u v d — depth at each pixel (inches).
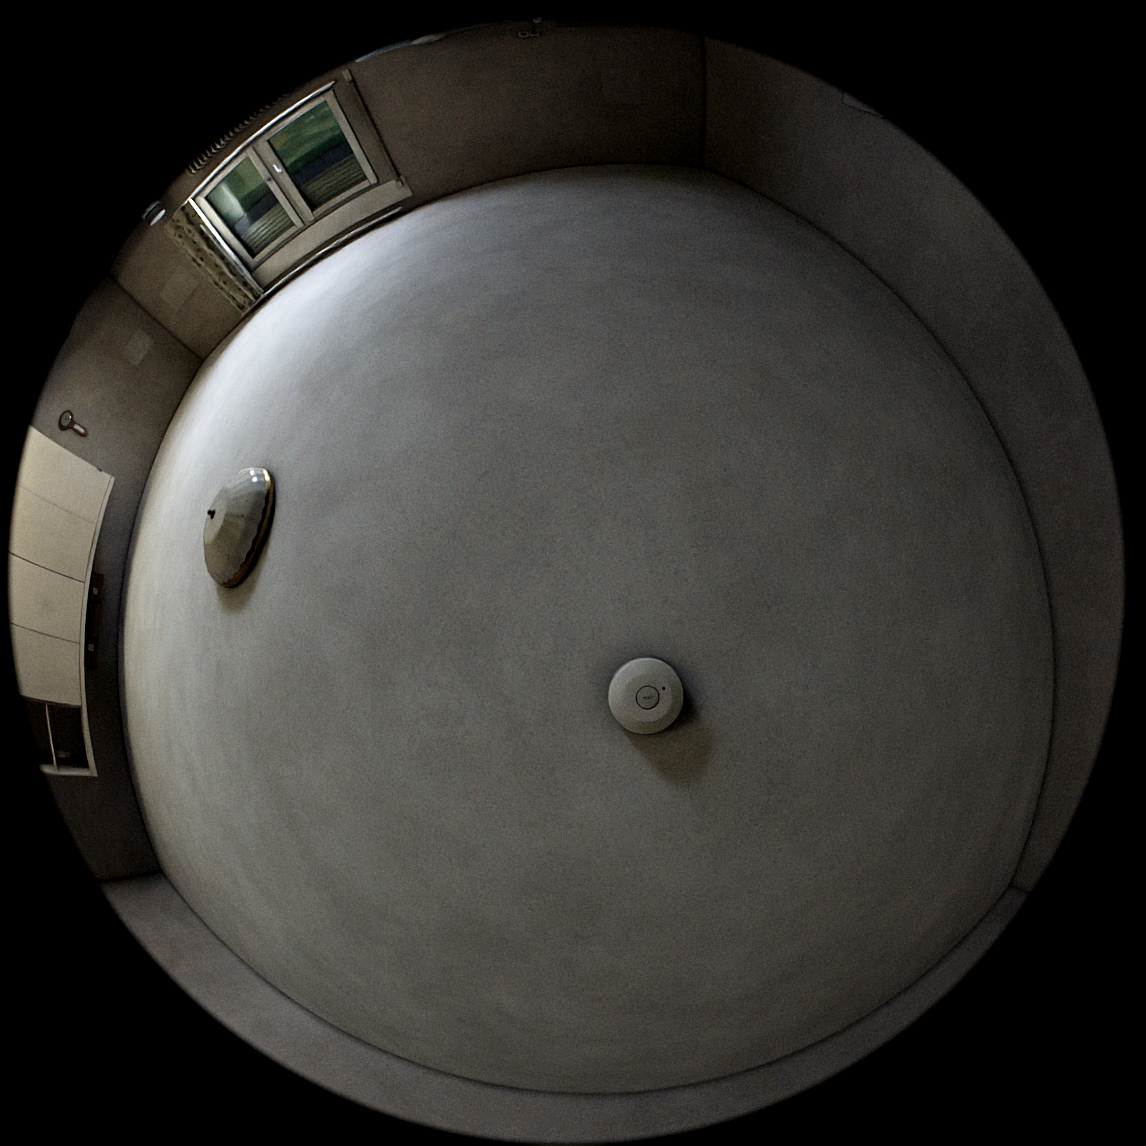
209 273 30.19
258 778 19.56
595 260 28.41
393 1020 10.66
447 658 19.86
